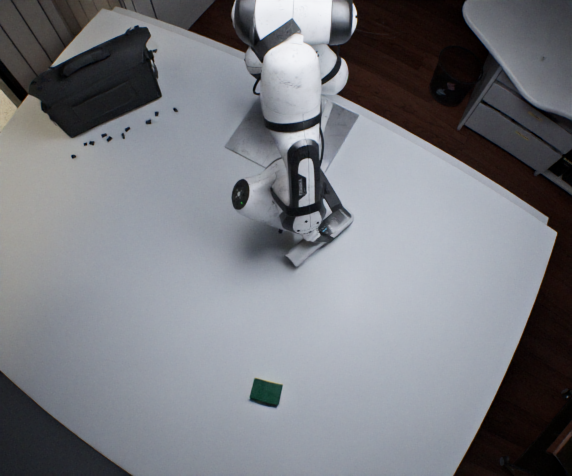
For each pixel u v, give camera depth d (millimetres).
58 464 907
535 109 1842
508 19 1669
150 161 1357
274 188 986
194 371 1211
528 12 1692
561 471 1546
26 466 789
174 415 1179
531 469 1789
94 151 1365
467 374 1215
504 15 1674
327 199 1089
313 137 814
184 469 1142
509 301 1267
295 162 826
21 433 920
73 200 1325
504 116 2106
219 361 1219
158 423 1172
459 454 1157
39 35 1873
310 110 775
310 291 1269
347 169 1357
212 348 1227
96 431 1159
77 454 1034
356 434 1174
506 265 1293
